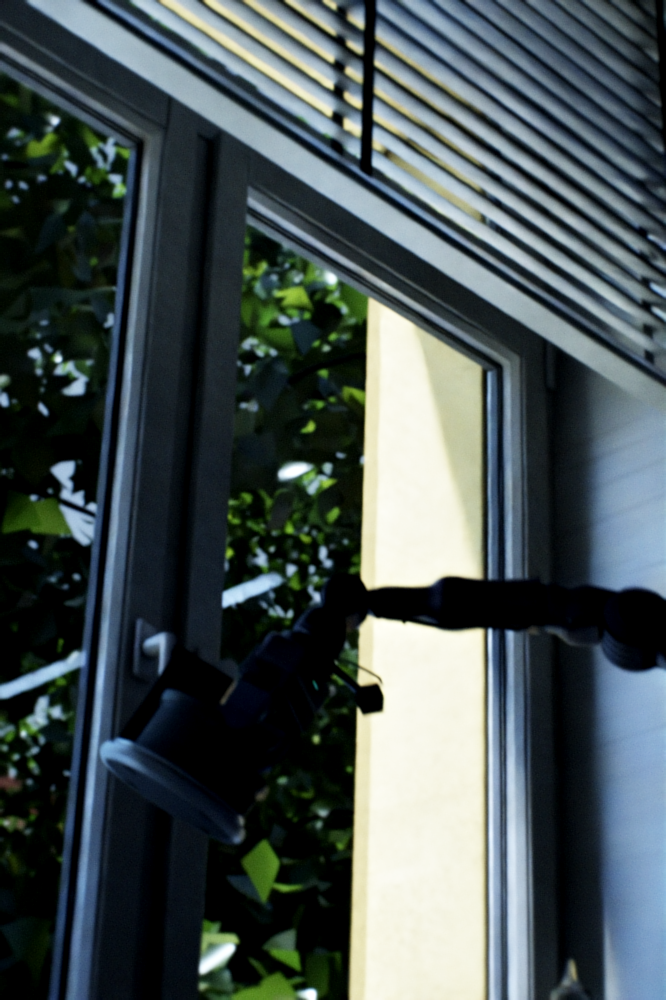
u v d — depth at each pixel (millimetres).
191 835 2505
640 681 3064
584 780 3068
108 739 2470
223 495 2734
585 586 2275
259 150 2605
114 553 2589
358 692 2214
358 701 2206
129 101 2851
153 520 2628
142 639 2535
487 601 2277
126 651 2525
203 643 2622
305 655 2230
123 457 2652
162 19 2545
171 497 2697
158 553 2616
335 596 2283
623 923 2926
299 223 3052
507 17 3076
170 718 2167
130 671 2520
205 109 2542
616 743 3052
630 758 3024
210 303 2839
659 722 3012
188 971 2435
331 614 2280
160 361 2730
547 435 3353
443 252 2773
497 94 3033
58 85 2803
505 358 3329
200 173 2945
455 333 3272
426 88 2887
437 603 2279
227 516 2734
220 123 2564
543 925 2920
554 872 2975
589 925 2965
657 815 2954
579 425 3341
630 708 3058
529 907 2917
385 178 3220
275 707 2305
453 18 2963
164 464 2674
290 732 2286
